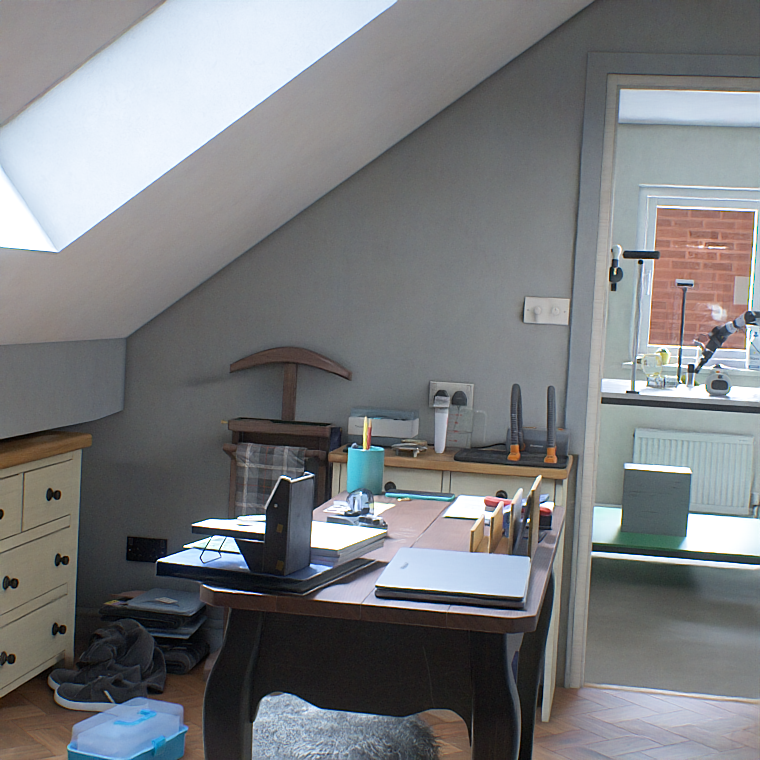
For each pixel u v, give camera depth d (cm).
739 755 399.6
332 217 467.3
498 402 460.6
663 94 690.7
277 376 473.3
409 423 445.6
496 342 459.7
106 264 375.2
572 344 454.0
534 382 458.2
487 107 456.5
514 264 457.4
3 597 395.8
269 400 474.2
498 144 456.4
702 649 523.3
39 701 415.4
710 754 399.1
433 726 411.5
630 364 807.9
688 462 796.3
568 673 459.5
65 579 440.6
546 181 454.3
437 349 463.3
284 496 203.1
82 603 489.6
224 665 205.6
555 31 451.4
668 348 819.5
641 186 816.5
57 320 398.8
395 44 351.9
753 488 802.1
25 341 398.3
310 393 471.5
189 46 328.1
